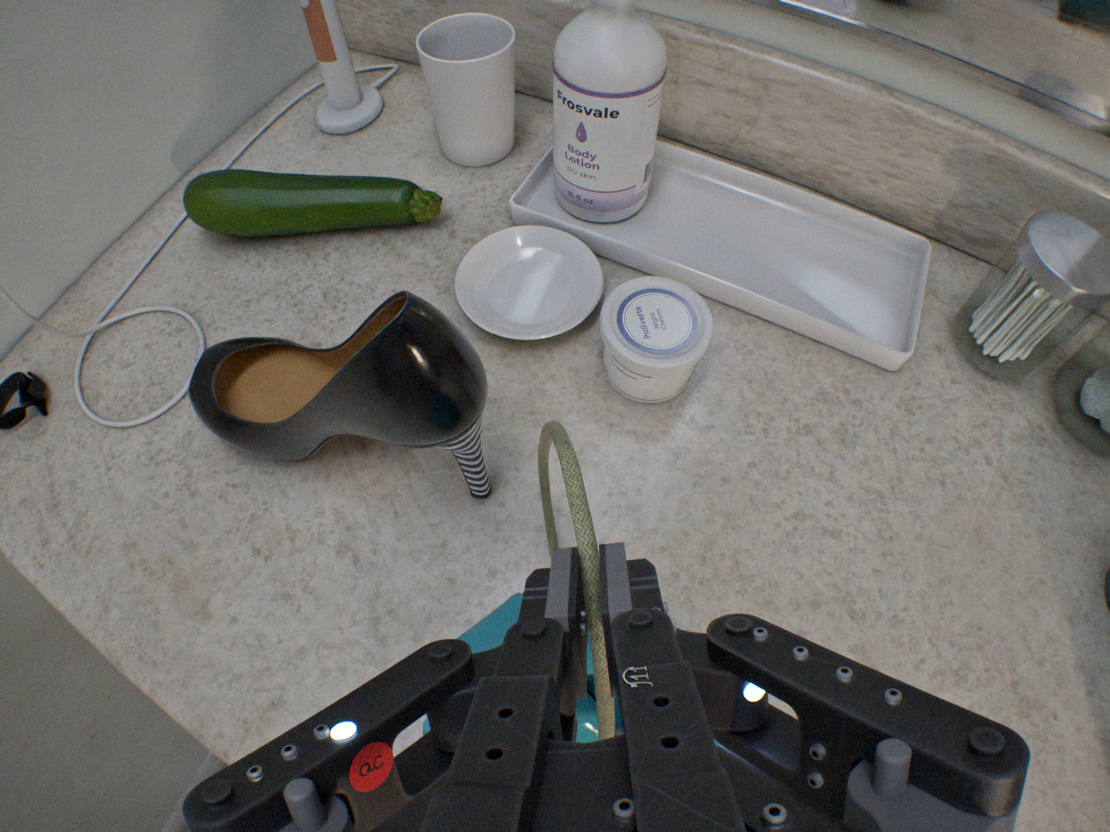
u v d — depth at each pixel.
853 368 0.395
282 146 0.526
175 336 0.423
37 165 0.388
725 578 0.330
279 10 0.523
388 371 0.228
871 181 0.443
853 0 0.359
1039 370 0.390
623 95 0.360
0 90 0.341
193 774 0.924
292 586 0.333
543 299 0.422
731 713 0.109
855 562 0.330
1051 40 0.308
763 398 0.385
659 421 0.379
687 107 0.478
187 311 0.434
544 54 0.502
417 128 0.530
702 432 0.374
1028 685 0.288
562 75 0.367
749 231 0.452
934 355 0.398
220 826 0.078
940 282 0.431
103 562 0.339
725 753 0.084
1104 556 0.321
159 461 0.373
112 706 0.683
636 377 0.362
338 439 0.378
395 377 0.229
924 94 0.387
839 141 0.432
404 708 0.103
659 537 0.343
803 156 0.459
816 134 0.438
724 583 0.328
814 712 0.090
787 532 0.341
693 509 0.350
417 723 0.297
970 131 0.372
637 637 0.115
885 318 0.410
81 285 0.453
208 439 0.380
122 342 0.422
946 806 0.071
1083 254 0.312
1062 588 0.313
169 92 0.463
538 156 0.505
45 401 0.398
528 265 0.438
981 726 0.075
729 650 0.106
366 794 0.097
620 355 0.347
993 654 0.299
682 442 0.372
